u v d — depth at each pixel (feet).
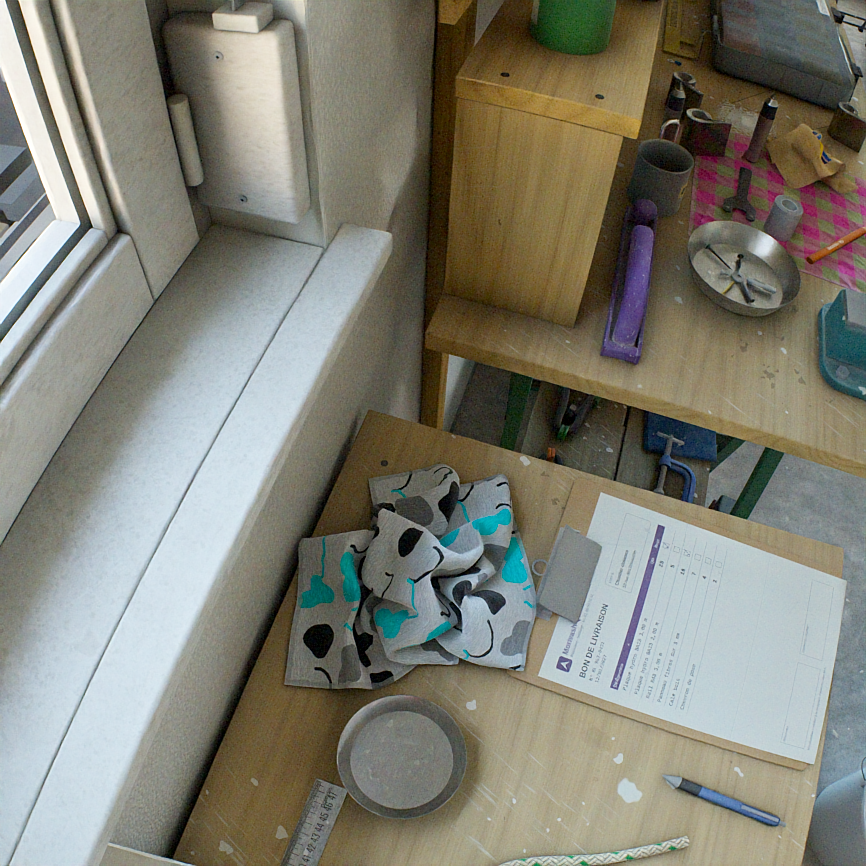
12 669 1.276
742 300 2.731
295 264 1.861
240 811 1.943
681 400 2.516
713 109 3.584
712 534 2.442
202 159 1.649
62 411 1.435
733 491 5.550
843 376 2.520
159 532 1.451
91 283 1.416
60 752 1.198
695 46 4.002
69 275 1.378
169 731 1.740
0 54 1.089
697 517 2.489
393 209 2.403
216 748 2.154
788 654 2.199
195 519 1.470
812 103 3.743
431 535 2.232
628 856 1.849
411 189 2.544
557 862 1.847
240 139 1.565
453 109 2.437
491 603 2.184
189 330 1.738
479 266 2.584
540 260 2.466
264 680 2.165
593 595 2.322
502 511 2.366
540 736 2.086
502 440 4.077
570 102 1.934
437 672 2.193
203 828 1.907
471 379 6.031
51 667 1.285
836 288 2.867
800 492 5.549
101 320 1.482
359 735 2.040
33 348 1.320
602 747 2.065
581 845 1.902
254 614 2.192
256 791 1.978
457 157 2.230
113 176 1.368
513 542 2.422
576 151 2.068
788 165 3.244
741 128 3.500
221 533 1.455
